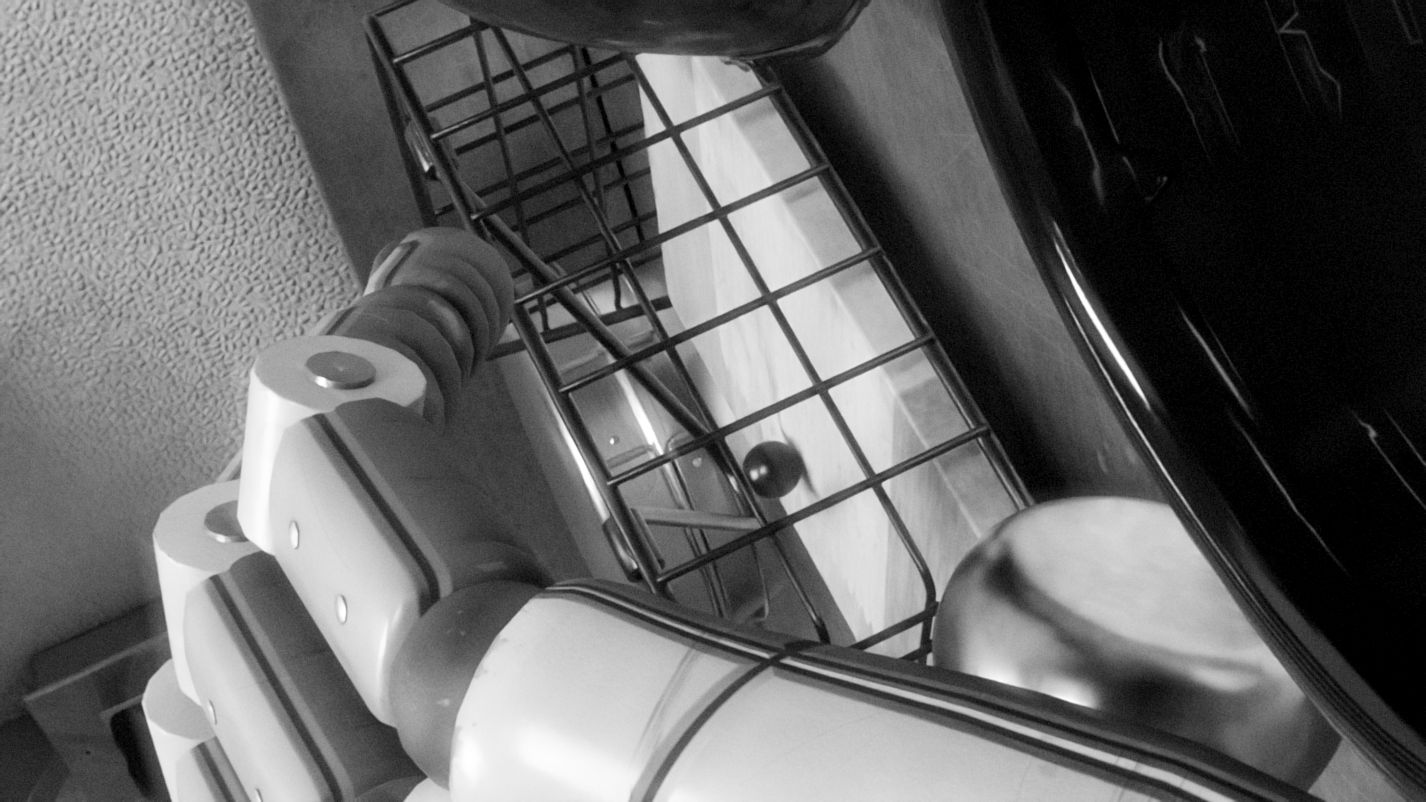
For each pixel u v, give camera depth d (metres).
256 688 0.173
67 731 0.924
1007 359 0.484
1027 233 0.204
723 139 0.534
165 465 0.903
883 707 0.137
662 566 0.470
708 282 0.632
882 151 0.506
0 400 0.855
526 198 0.500
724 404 0.739
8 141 0.794
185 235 0.847
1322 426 0.197
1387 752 0.173
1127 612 0.340
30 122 0.794
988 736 0.134
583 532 0.803
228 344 0.883
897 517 0.462
